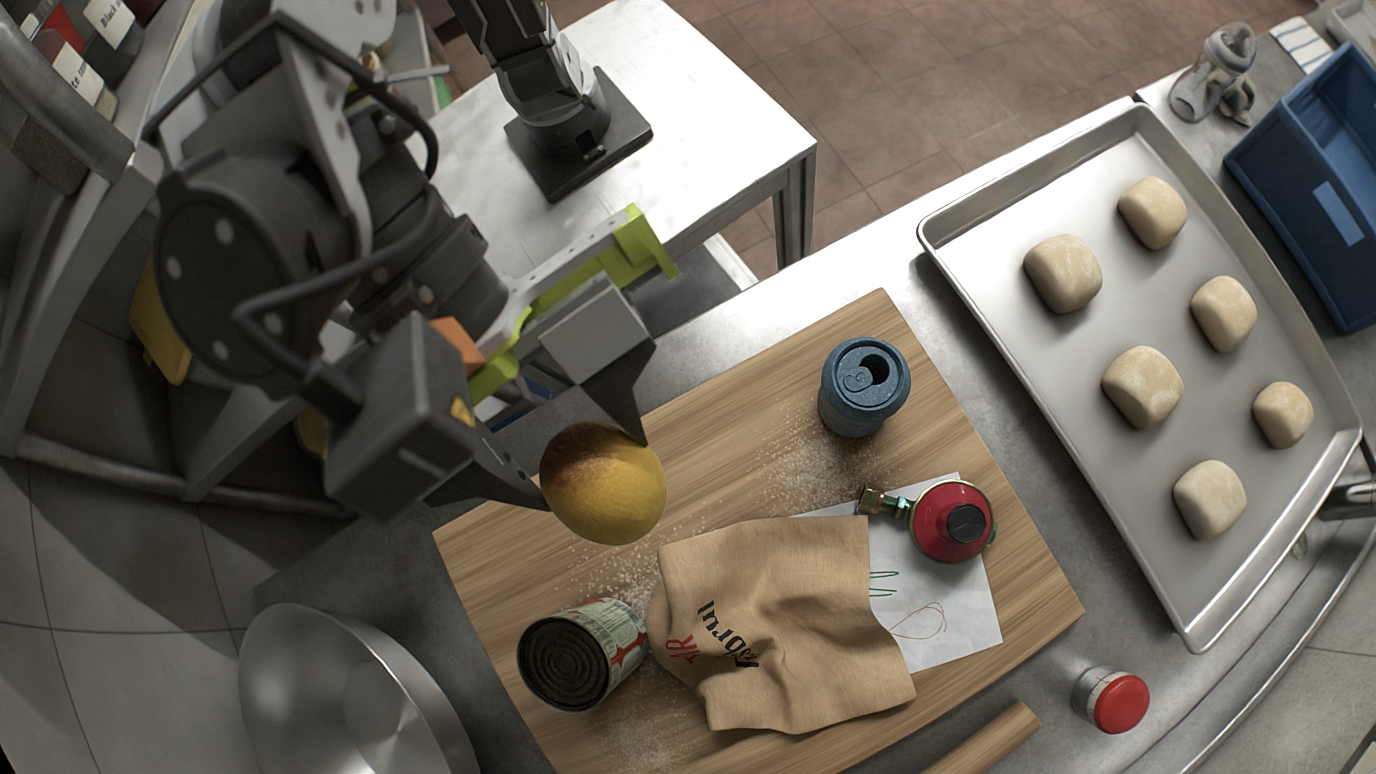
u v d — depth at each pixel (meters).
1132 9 1.943
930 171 1.607
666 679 0.421
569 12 1.823
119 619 0.184
